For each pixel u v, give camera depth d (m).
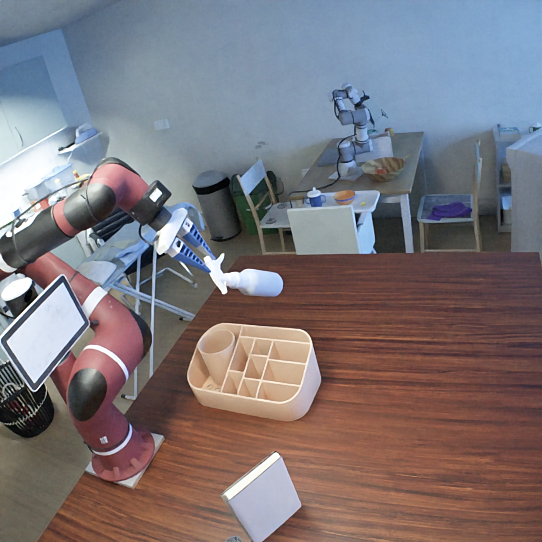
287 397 1.294
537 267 1.558
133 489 1.173
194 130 4.085
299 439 1.212
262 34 3.363
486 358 1.278
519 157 2.414
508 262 1.629
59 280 1.060
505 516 0.862
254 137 3.930
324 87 3.465
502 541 0.814
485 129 3.201
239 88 3.704
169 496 1.134
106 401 1.070
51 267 1.160
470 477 0.978
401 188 2.599
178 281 3.840
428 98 3.231
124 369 1.100
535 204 2.473
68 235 0.941
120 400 2.753
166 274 3.995
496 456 1.002
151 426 1.370
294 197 2.851
